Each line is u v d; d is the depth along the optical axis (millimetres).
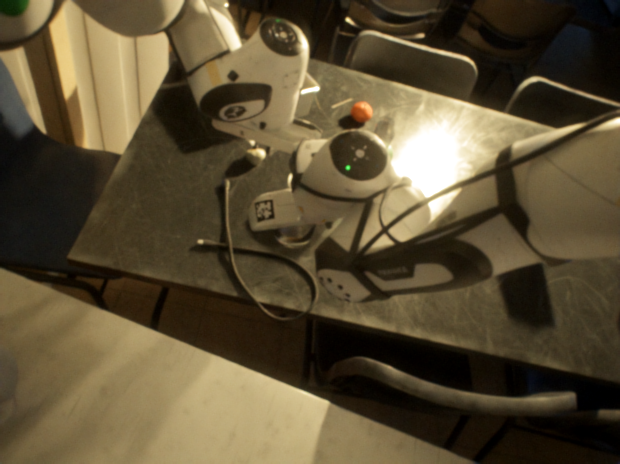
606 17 2286
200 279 906
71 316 807
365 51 1496
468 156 1345
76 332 793
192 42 664
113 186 989
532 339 1007
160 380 778
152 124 1125
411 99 1453
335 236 580
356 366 822
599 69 3679
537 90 1563
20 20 317
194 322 1640
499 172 378
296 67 664
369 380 930
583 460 1672
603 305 1117
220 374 807
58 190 1310
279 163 1147
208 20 666
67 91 1366
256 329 1679
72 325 798
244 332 1661
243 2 3019
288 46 642
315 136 849
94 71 1546
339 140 554
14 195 1258
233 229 995
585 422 1000
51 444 688
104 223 930
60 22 1232
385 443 803
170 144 1100
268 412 788
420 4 2093
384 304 971
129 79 1636
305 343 1215
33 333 776
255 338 1658
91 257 880
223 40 665
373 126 1325
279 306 912
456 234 405
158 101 1179
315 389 1175
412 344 1277
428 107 1448
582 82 3473
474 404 802
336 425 802
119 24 461
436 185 1236
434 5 2112
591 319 1081
